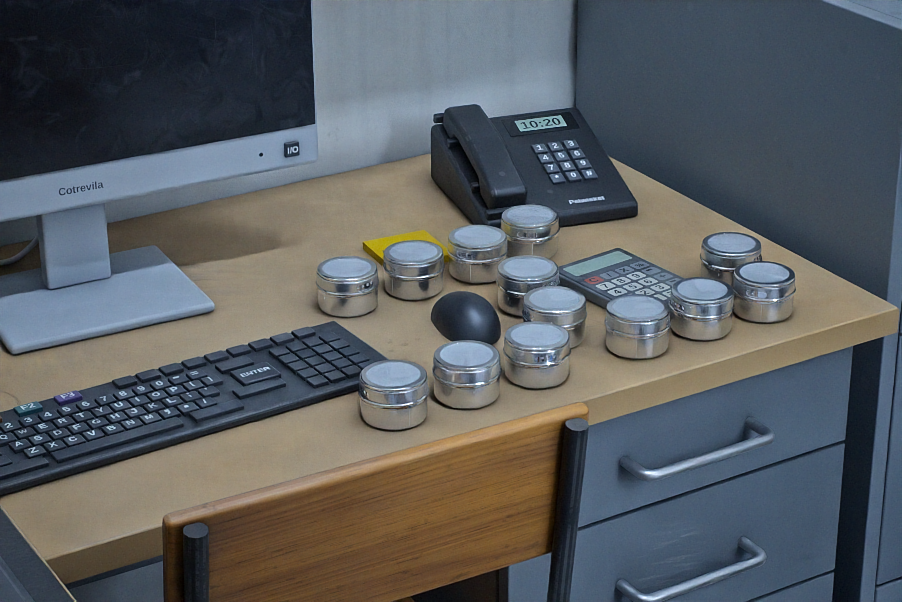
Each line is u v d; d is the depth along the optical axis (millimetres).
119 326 2078
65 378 1990
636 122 2527
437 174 2438
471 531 1701
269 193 2431
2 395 1958
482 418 1909
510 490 1699
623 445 2048
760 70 2291
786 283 2078
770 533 2212
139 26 2050
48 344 2047
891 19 2106
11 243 2303
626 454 2055
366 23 2443
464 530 1696
